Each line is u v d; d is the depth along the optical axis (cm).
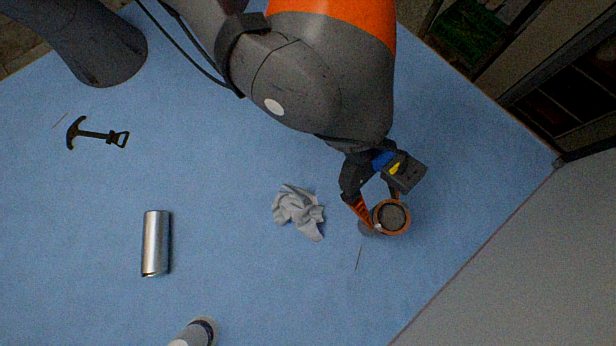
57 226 70.9
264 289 66.2
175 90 81.7
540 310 39.2
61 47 70.2
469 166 74.2
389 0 23.1
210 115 79.3
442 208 71.1
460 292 59.0
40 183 74.2
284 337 63.3
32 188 73.8
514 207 71.0
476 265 63.5
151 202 72.4
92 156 76.2
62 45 69.5
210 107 80.0
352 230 69.8
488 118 78.1
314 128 26.0
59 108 80.4
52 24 63.5
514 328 40.0
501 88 134.8
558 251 46.5
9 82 83.1
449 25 154.9
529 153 75.0
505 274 52.3
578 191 57.1
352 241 69.1
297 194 67.0
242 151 76.1
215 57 24.5
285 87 22.2
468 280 60.6
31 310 65.5
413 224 70.1
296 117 24.6
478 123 77.7
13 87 82.6
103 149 76.7
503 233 66.5
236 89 29.7
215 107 80.0
